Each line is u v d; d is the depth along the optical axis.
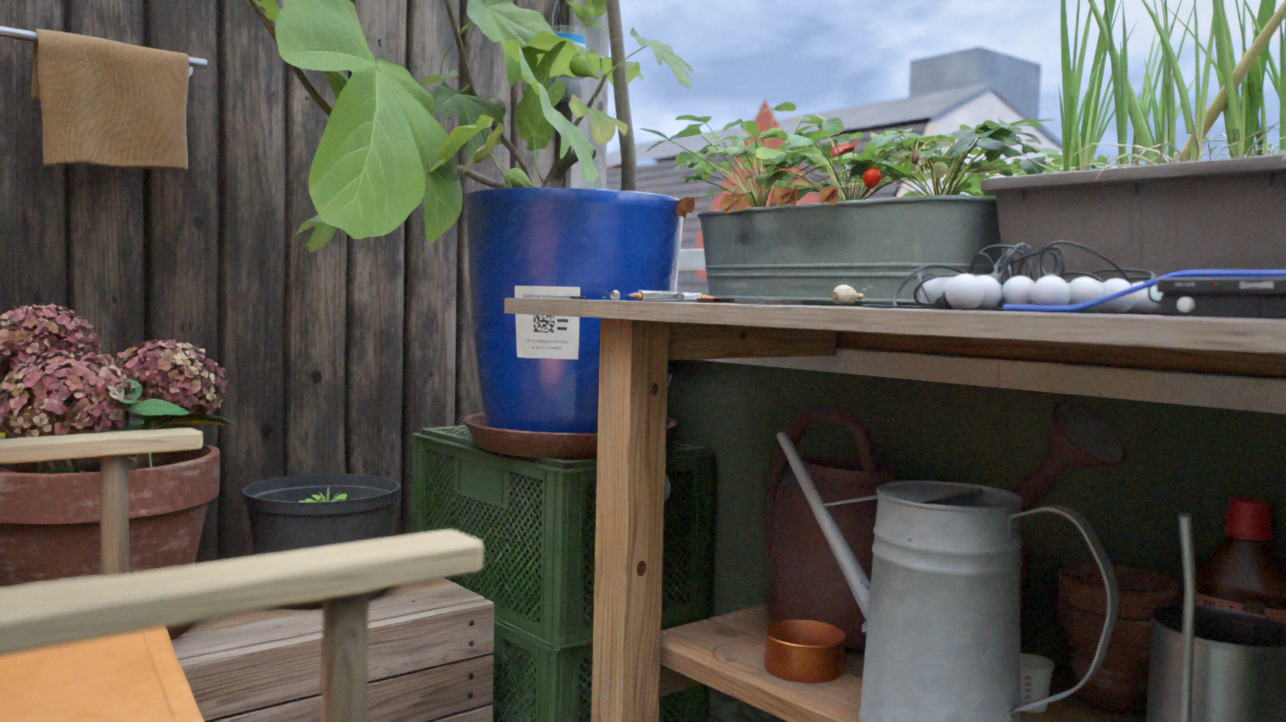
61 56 1.387
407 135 1.359
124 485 1.002
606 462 1.200
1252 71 1.078
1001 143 1.238
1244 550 0.986
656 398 1.192
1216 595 0.995
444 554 0.592
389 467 1.821
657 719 1.225
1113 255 1.096
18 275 1.434
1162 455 1.111
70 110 1.397
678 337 1.230
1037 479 1.035
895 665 0.957
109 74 1.432
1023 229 1.172
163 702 0.924
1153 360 1.111
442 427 1.806
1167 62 1.095
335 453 1.755
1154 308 0.978
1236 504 0.991
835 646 1.119
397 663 1.393
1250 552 0.983
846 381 1.445
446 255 1.868
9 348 1.281
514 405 1.514
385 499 1.483
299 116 1.680
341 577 0.552
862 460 1.251
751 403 1.591
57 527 1.178
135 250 1.532
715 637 1.256
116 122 1.445
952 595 0.930
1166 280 0.783
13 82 1.416
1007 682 0.946
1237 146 1.071
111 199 1.504
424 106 1.493
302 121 1.683
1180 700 0.816
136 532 1.223
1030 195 1.160
